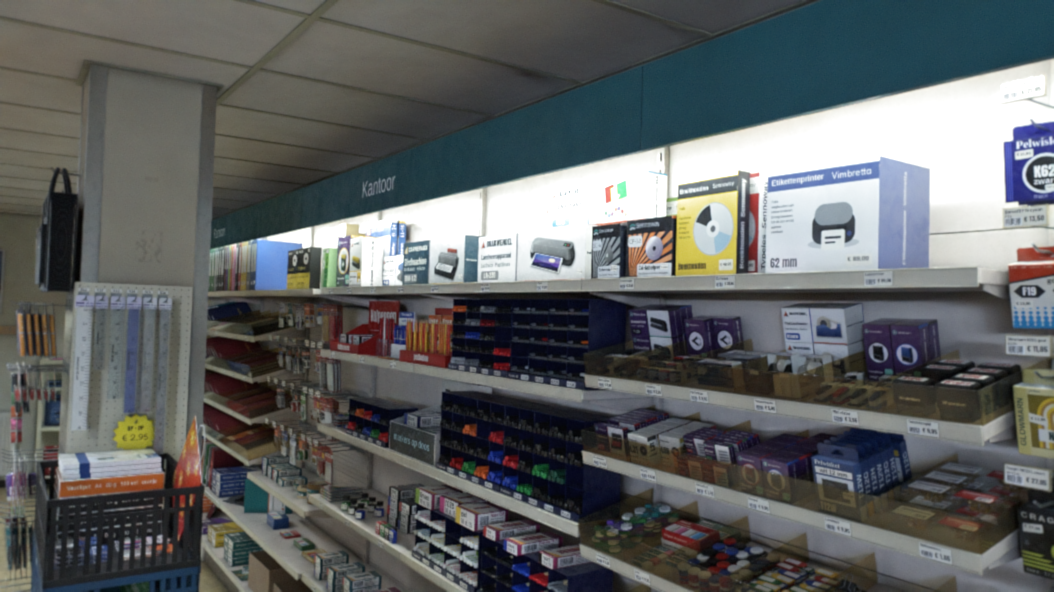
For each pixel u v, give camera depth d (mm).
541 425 2357
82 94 2966
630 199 2162
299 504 3966
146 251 2819
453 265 2863
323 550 4121
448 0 2085
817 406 1542
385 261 3578
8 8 2249
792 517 1584
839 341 1694
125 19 2303
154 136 2837
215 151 4236
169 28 2366
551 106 2114
